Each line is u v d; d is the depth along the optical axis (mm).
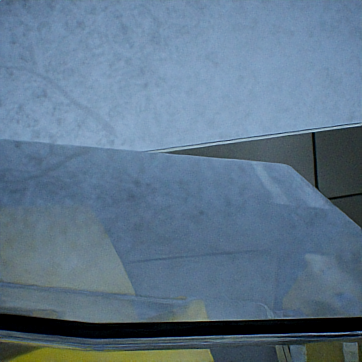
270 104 374
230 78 367
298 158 1296
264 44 368
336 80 380
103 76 353
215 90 366
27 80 345
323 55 376
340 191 1325
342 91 382
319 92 379
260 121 374
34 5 340
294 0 368
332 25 375
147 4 352
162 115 362
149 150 364
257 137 375
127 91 356
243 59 367
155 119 362
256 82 370
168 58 358
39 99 347
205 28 360
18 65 343
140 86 357
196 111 366
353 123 387
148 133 362
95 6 346
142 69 356
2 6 337
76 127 354
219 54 364
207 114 367
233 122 371
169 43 357
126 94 357
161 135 364
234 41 364
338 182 1321
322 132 1298
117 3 348
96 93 353
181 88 362
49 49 345
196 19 358
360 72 383
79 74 350
